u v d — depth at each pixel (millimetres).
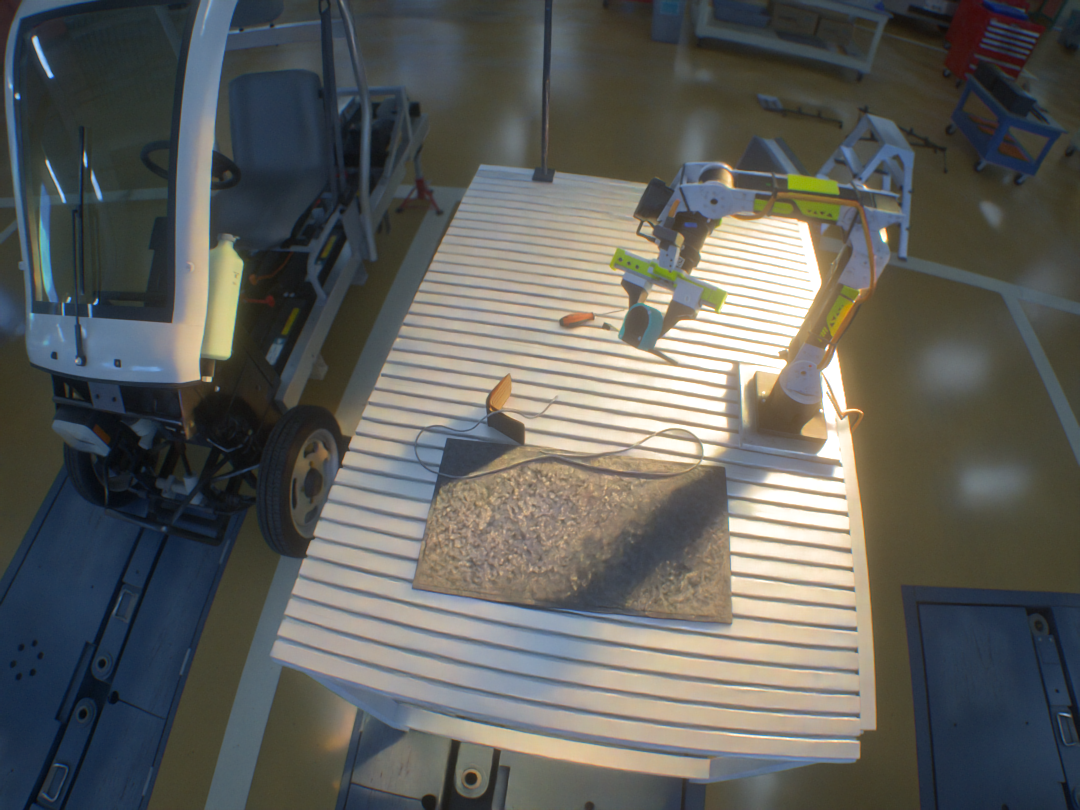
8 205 3225
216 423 1430
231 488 1703
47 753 1334
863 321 2540
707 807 1396
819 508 972
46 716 1397
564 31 4755
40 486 1892
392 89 2301
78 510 1843
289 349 1921
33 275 1177
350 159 2393
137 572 1739
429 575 884
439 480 984
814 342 895
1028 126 3241
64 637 1555
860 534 944
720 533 937
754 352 1187
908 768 1419
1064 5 7663
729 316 1245
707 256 1367
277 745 1451
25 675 1462
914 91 4651
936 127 4140
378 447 1024
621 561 907
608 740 761
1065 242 3225
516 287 1277
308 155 1874
